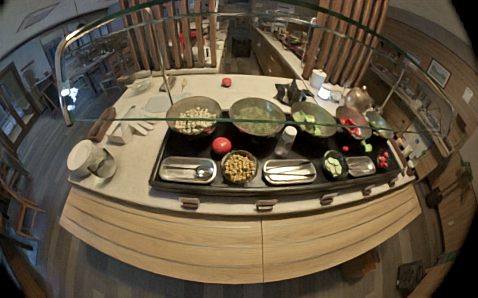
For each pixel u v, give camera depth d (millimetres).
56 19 1550
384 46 1872
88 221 395
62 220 350
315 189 440
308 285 665
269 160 515
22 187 799
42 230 597
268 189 446
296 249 387
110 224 413
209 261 373
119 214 449
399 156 550
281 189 444
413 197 390
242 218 479
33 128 1850
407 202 388
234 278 333
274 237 426
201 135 525
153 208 489
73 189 476
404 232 667
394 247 613
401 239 630
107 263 701
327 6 619
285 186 451
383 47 1915
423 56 854
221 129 643
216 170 509
